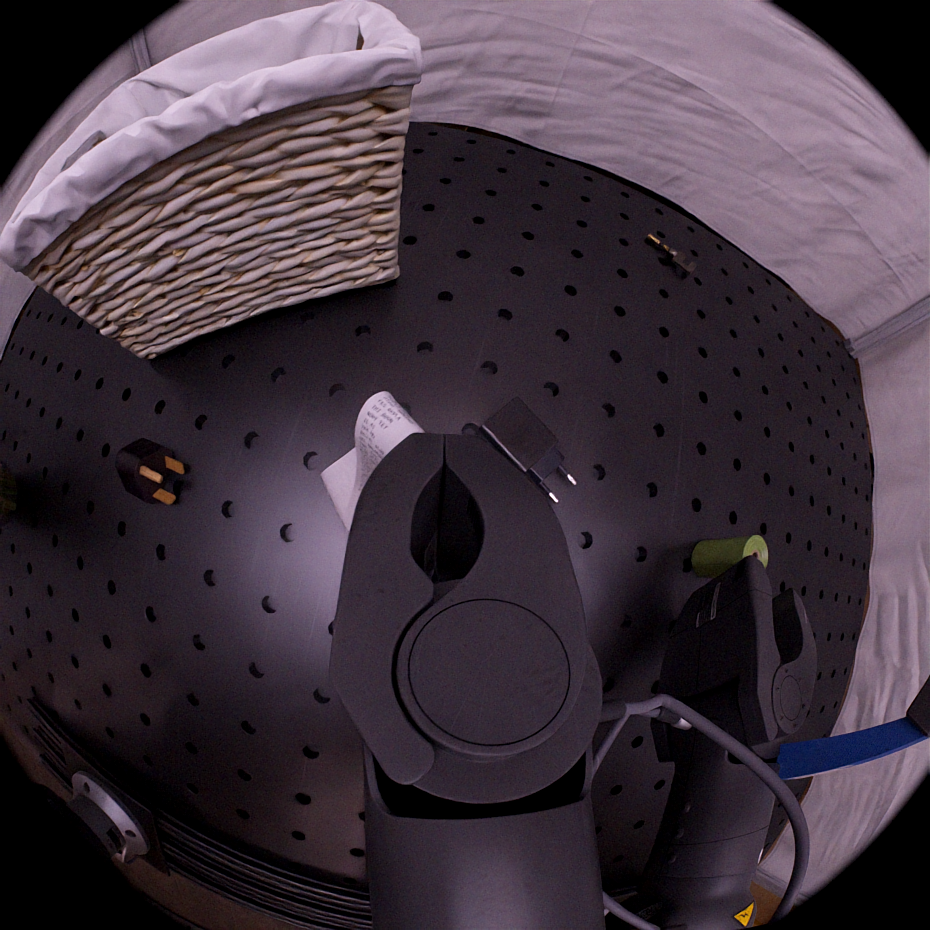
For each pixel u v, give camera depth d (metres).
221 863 0.142
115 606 0.196
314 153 0.140
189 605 0.213
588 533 0.274
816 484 0.335
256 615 0.222
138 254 0.136
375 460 0.189
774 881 0.140
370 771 0.072
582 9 0.158
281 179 0.148
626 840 0.215
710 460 0.307
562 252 0.329
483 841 0.053
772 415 0.338
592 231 0.345
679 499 0.293
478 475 0.131
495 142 0.363
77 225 0.084
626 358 0.313
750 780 0.099
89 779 0.107
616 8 0.143
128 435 0.227
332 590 0.236
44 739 0.106
